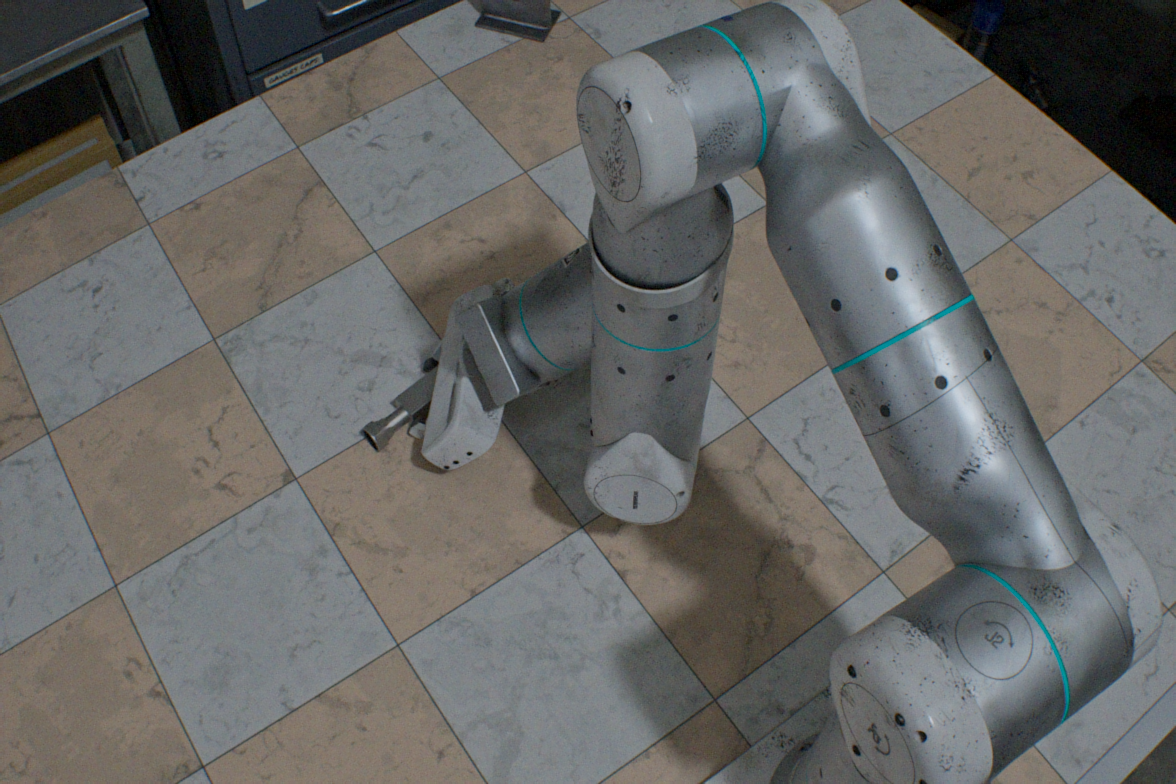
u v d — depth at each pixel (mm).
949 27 2341
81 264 1368
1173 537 1131
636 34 1587
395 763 1022
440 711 1050
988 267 1340
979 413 655
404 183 1430
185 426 1231
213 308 1324
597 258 821
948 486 660
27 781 1006
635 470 967
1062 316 1297
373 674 1071
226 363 1278
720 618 1098
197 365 1278
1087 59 2401
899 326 662
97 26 1416
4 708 1047
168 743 1031
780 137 706
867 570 1123
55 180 1715
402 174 1439
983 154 1448
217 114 2028
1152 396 1232
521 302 1064
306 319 1311
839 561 1129
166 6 2006
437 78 1541
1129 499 1158
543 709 1050
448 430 1110
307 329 1303
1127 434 1204
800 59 701
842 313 678
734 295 1320
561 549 1143
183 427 1231
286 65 1689
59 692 1058
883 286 663
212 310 1322
